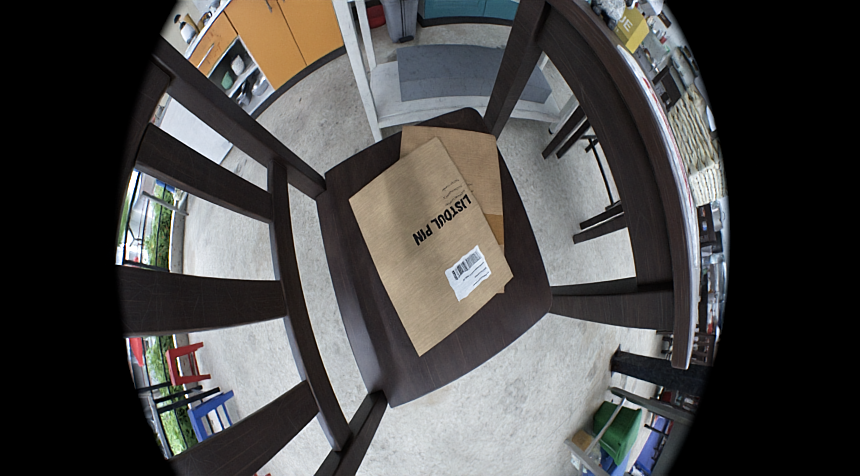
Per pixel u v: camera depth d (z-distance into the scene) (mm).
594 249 776
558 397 652
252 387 644
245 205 141
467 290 308
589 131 919
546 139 880
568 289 326
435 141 352
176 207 616
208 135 593
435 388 289
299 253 779
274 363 686
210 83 62
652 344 601
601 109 136
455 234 320
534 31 175
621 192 144
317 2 531
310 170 302
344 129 882
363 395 681
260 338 703
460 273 312
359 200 337
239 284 112
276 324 721
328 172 352
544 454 585
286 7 433
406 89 669
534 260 323
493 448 624
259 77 797
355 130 878
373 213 332
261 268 765
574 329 711
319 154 861
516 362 700
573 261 768
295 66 814
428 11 879
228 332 691
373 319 309
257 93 795
